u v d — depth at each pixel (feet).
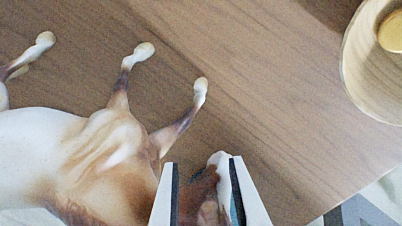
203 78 0.823
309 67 0.786
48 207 0.501
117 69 0.855
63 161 0.512
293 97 0.839
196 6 0.733
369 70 0.718
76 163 0.504
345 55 0.650
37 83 0.913
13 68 0.727
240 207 0.366
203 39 0.777
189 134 0.954
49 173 0.505
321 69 0.785
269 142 0.935
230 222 0.446
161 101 0.897
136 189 0.486
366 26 0.663
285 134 0.911
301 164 0.968
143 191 0.485
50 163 0.513
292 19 0.724
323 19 0.716
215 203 0.415
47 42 0.784
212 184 0.452
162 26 0.771
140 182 0.497
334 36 0.735
